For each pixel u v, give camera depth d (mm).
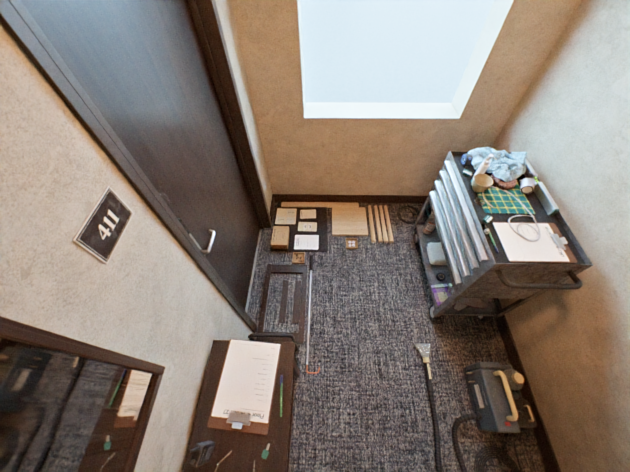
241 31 1447
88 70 633
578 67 1309
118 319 630
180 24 1036
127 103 766
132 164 654
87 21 625
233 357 1091
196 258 999
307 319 1955
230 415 970
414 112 1885
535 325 1570
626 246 1092
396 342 1853
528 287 1147
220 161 1474
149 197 722
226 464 899
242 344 1120
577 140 1317
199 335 1056
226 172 1568
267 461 902
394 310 1982
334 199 2560
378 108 1921
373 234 2334
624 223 1100
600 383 1183
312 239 2342
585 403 1250
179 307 905
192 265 993
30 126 430
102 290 583
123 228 638
